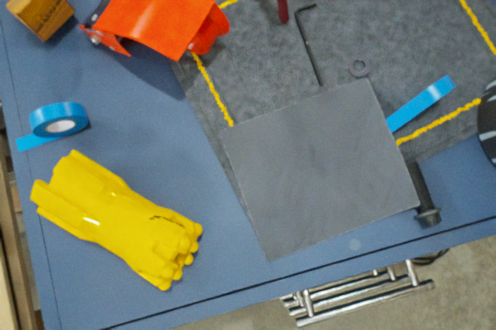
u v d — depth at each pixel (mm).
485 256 1373
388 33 508
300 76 500
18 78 504
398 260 472
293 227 471
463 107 494
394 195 476
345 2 515
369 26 510
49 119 436
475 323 1341
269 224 472
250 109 494
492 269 1367
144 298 465
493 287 1358
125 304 464
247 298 466
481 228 478
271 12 513
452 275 1364
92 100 500
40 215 479
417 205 464
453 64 502
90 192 412
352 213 475
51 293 466
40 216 479
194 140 492
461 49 505
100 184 419
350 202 476
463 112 493
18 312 627
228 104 495
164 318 463
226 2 515
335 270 471
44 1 457
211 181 485
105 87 502
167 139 492
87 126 495
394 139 472
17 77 505
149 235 405
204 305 465
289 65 502
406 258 473
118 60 508
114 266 470
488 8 513
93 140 492
